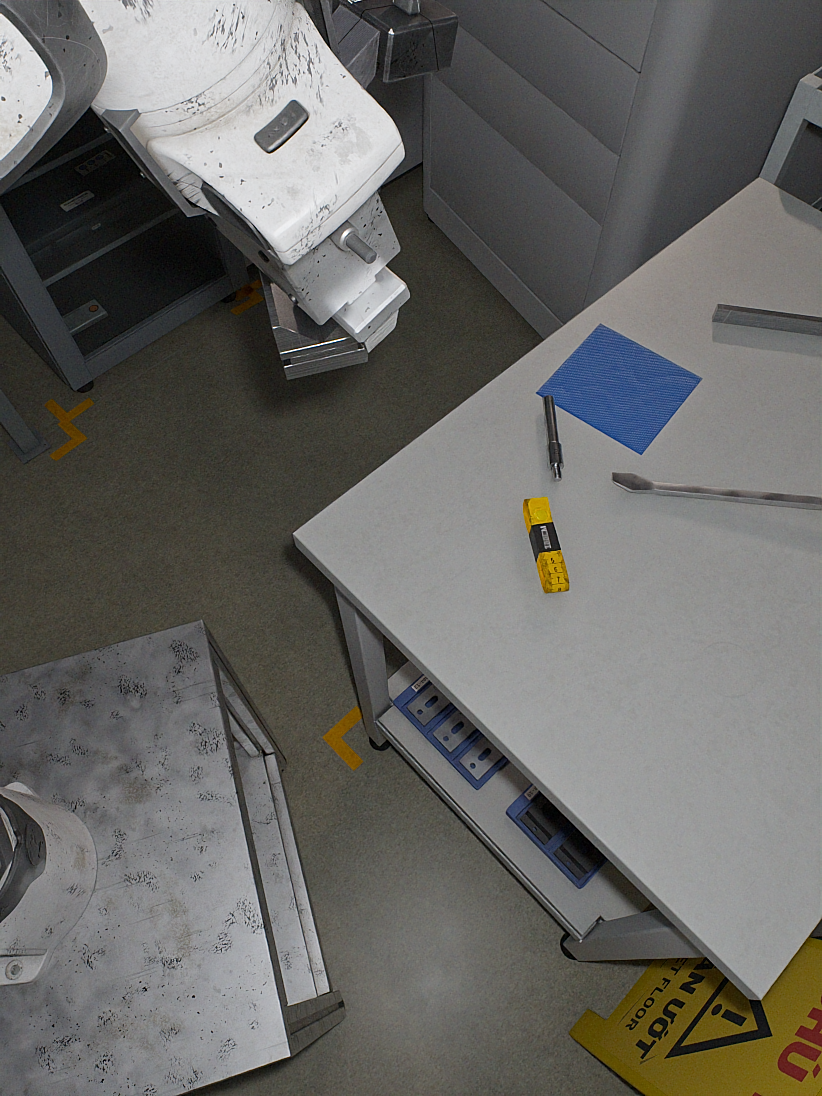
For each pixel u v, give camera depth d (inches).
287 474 65.93
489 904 49.77
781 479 30.01
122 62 9.75
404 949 48.56
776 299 34.66
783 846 23.56
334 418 68.75
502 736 25.30
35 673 32.88
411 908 49.70
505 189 65.44
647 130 48.83
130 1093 25.68
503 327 73.81
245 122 10.83
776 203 37.82
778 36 46.72
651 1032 40.00
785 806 24.13
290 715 55.88
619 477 29.43
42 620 59.63
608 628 27.09
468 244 75.22
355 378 70.94
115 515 64.13
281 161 10.78
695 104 47.58
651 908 49.54
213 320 74.62
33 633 59.11
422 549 28.66
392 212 81.90
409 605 27.58
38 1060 26.14
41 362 72.30
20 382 71.15
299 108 10.74
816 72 36.81
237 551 62.39
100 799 30.35
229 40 10.03
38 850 25.47
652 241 56.81
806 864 23.31
